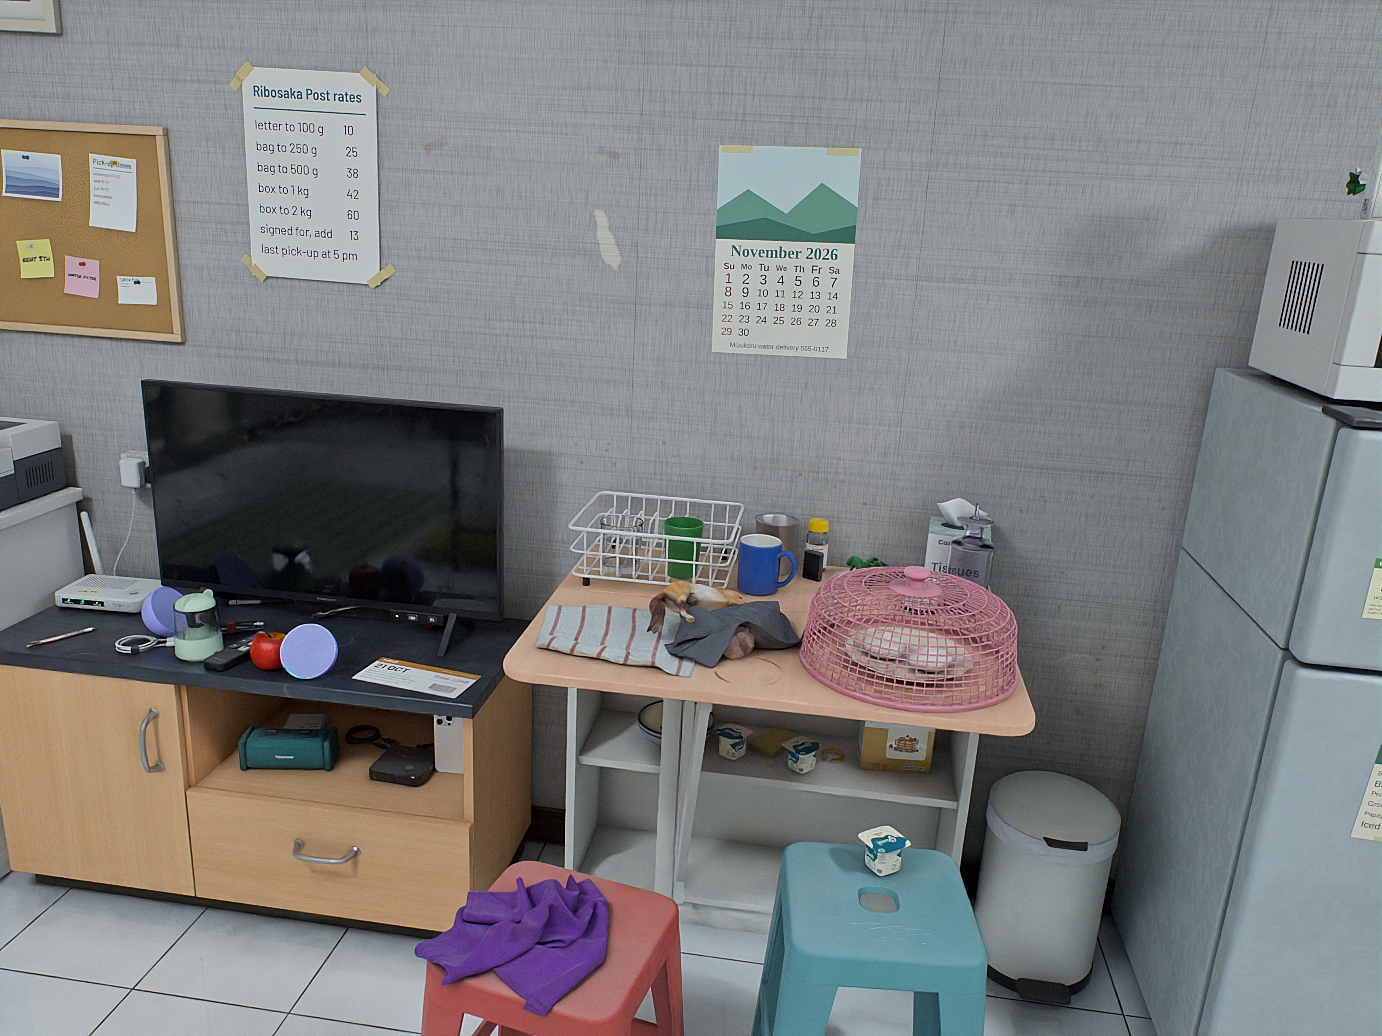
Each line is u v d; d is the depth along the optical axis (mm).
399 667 1990
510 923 1412
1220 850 1688
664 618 1818
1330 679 1477
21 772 2055
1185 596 1955
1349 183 1647
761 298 2023
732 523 2159
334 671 1964
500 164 2022
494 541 2049
